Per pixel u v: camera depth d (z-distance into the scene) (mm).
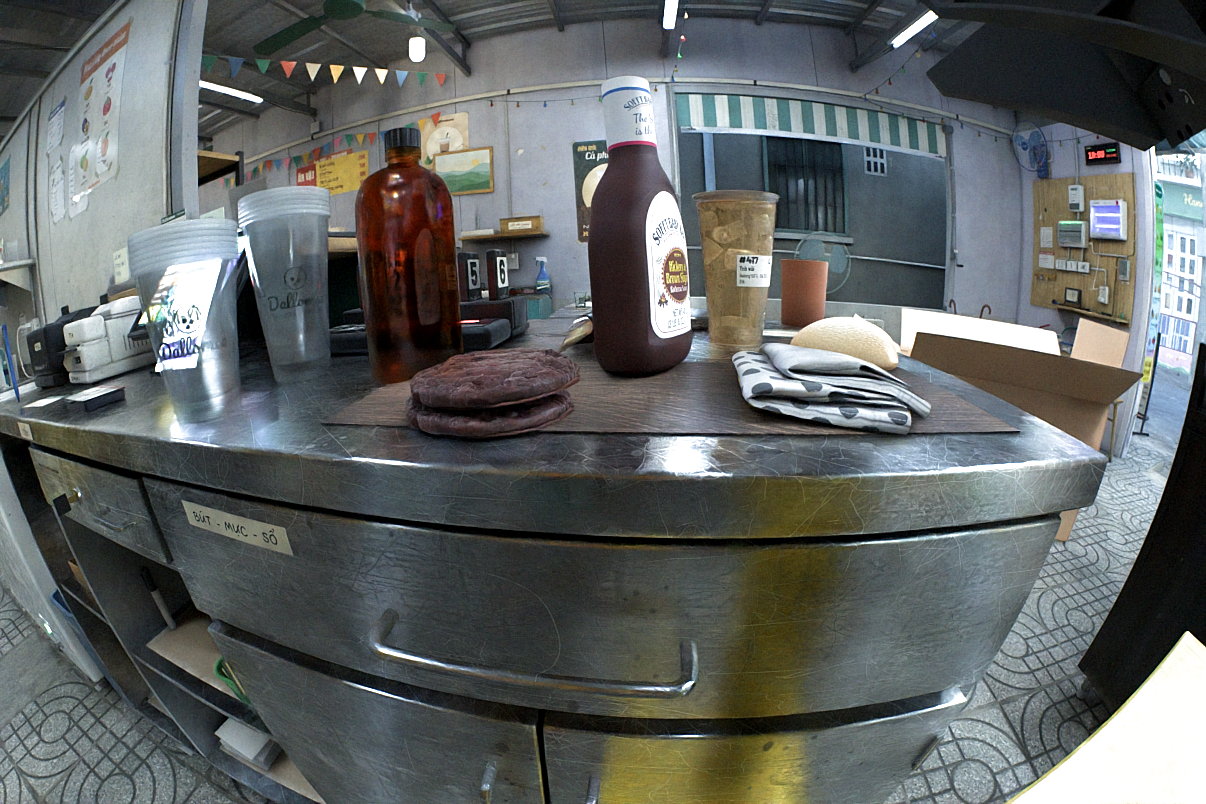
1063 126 1558
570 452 216
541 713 558
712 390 298
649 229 302
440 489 213
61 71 867
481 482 207
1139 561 401
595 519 202
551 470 200
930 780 538
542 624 233
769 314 3159
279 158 3500
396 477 216
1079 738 388
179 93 830
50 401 413
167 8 747
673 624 217
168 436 259
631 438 229
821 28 2358
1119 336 829
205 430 269
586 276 3354
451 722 284
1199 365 263
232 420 289
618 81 297
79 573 565
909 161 3184
